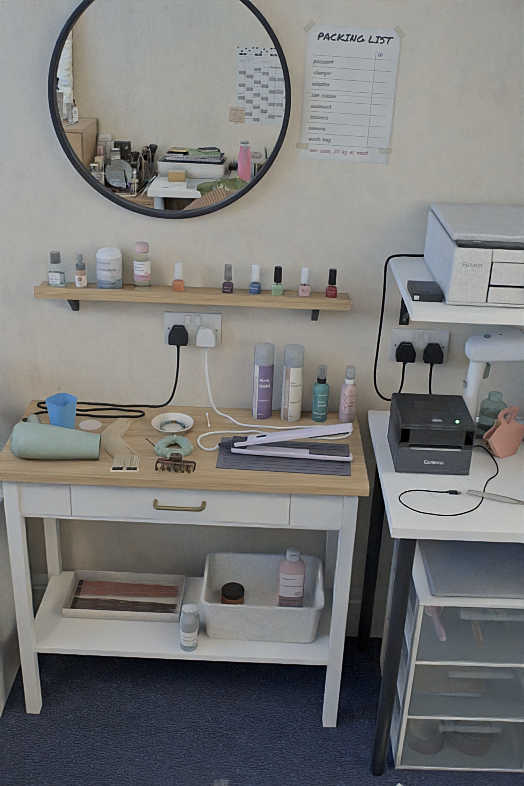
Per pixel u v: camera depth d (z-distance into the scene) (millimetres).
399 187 2089
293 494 2010
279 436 2049
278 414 2290
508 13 1924
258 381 2212
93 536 2515
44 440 1984
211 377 2302
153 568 2557
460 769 2176
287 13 1933
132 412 2268
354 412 2261
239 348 2267
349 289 2196
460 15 1928
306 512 2029
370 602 2487
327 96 2004
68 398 2124
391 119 2022
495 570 2068
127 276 2192
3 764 2142
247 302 2118
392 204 2106
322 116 2023
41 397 2335
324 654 2233
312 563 2413
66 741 2218
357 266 2171
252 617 2228
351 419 2258
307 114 2021
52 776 2117
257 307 2220
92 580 2467
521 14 1924
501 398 2161
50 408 2080
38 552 2542
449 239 1839
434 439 1972
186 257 2170
